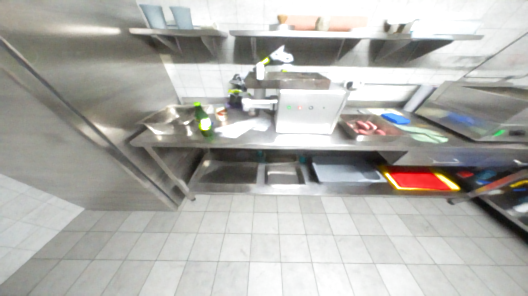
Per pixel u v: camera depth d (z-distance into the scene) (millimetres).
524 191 1315
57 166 758
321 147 780
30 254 1001
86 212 1276
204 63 1059
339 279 934
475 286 917
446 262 1017
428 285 917
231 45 976
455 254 1057
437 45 852
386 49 938
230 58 1033
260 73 687
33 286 886
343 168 1523
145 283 905
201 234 1143
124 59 751
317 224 1220
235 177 1400
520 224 1083
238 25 899
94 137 628
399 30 798
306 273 956
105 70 663
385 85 1163
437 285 918
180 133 809
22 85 442
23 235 969
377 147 776
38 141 620
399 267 990
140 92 853
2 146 646
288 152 1781
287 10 847
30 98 472
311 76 808
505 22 876
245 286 901
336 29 836
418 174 1403
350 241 1118
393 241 1122
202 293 872
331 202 1394
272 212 1302
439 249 1082
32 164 747
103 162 728
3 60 405
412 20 759
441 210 1343
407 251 1068
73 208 1222
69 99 544
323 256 1035
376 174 1295
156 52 968
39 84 471
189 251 1048
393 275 955
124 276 931
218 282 914
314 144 771
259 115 1077
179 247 1067
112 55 692
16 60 427
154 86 959
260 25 898
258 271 961
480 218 1285
